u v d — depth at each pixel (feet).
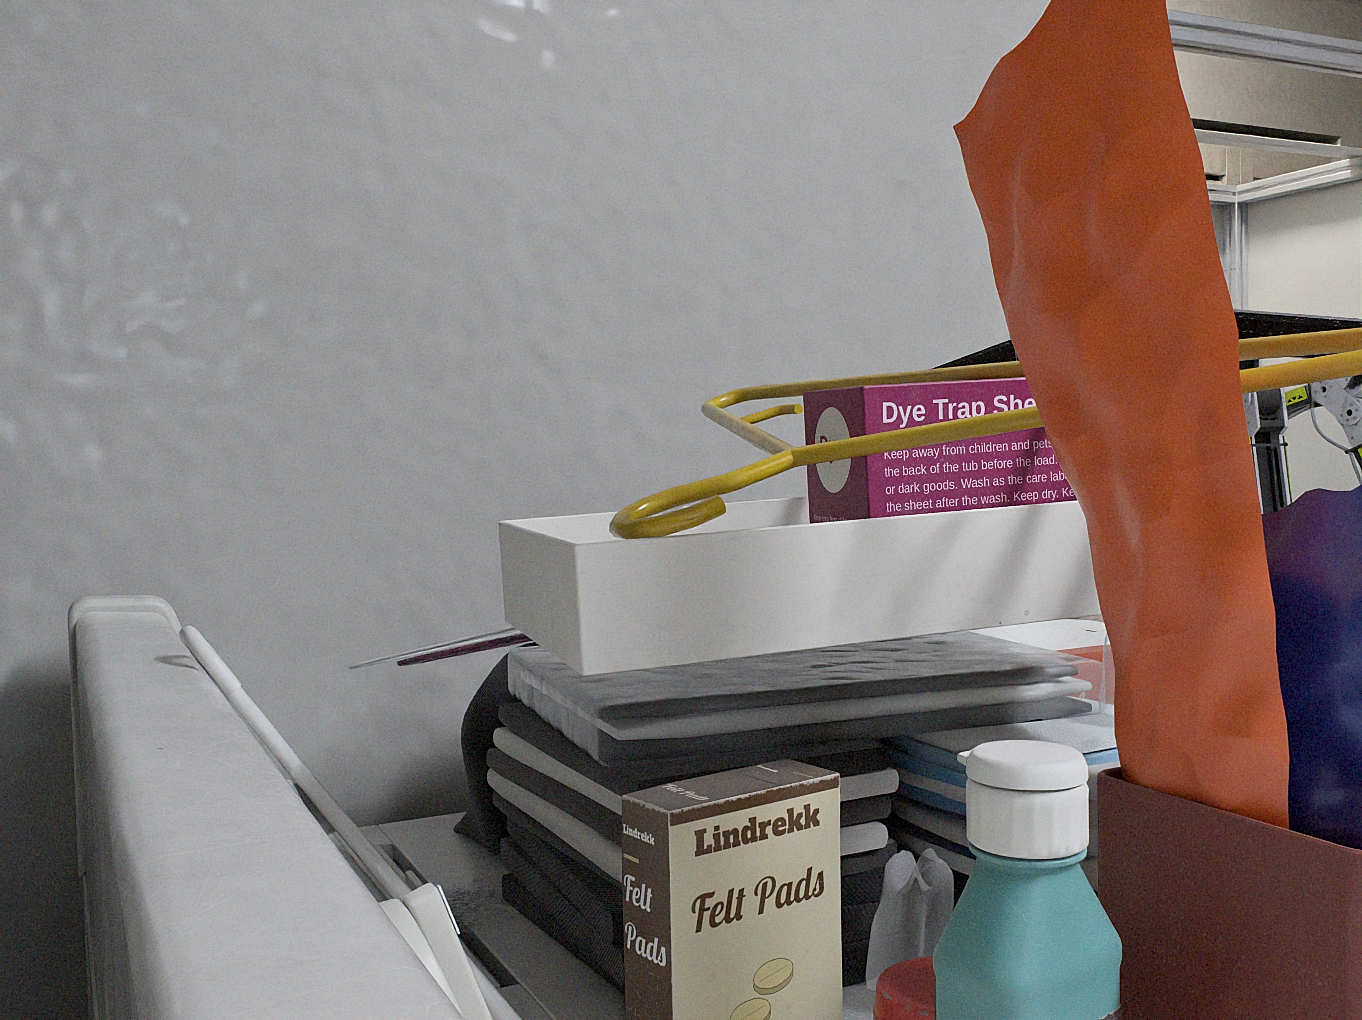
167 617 2.705
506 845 2.474
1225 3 11.795
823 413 1.884
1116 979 1.227
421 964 0.834
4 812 2.807
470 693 3.255
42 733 2.834
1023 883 1.183
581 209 3.342
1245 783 1.235
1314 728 1.241
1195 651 1.283
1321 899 1.144
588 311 3.360
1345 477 9.519
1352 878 1.117
